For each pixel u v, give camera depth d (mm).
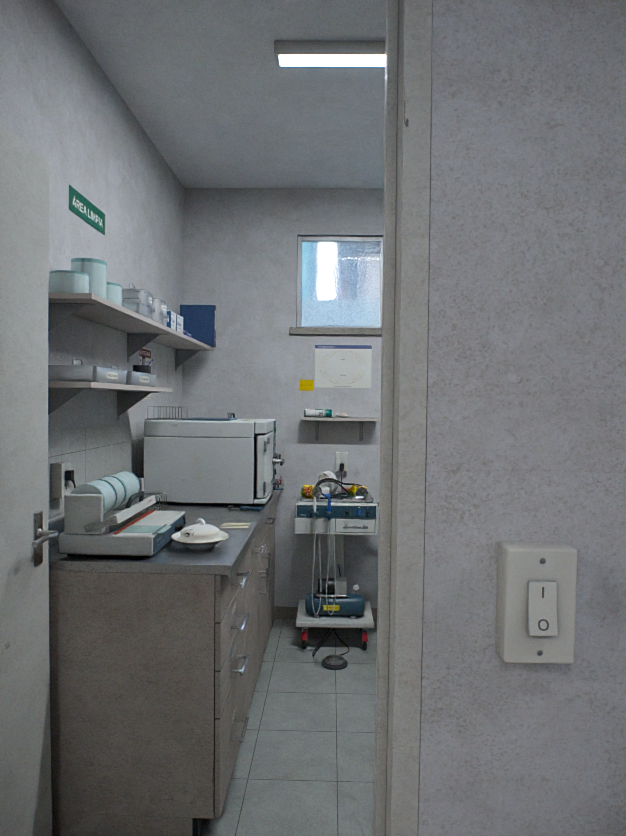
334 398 3728
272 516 3581
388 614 664
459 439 609
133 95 2571
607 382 604
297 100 2605
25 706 1579
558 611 575
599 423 606
